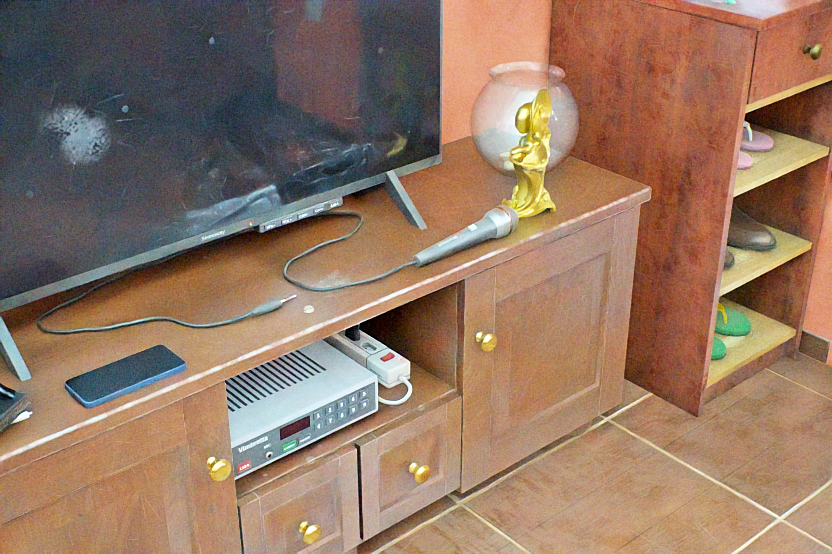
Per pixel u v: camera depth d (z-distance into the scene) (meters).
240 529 1.768
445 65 2.288
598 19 2.313
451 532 2.135
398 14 1.894
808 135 2.437
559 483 2.260
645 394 2.531
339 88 1.868
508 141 2.340
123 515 1.599
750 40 2.064
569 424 2.265
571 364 2.195
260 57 1.746
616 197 2.095
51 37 1.519
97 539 1.584
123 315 1.726
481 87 2.378
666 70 2.224
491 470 2.145
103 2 1.549
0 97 1.503
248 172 1.809
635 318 2.498
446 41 2.266
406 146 2.015
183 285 1.808
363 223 2.004
